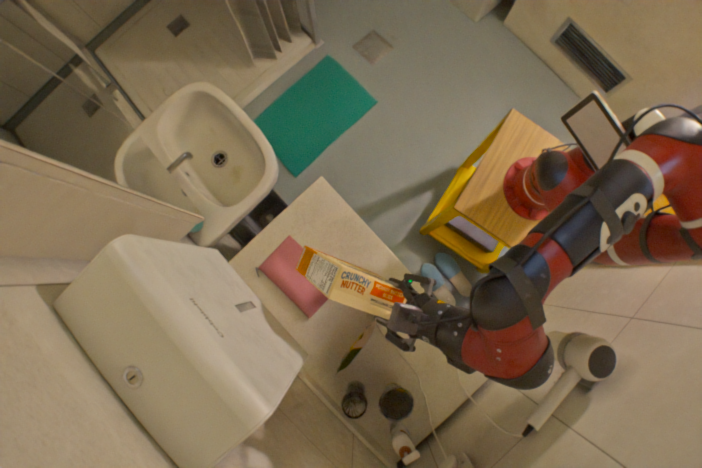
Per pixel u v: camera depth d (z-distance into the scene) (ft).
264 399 1.544
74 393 1.267
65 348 1.392
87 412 1.255
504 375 1.750
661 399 1.964
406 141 6.975
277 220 4.035
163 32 7.053
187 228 2.801
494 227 4.182
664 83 5.254
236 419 1.454
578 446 2.204
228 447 1.443
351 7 7.222
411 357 3.916
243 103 6.936
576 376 2.492
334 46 7.140
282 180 6.903
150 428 1.446
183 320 1.524
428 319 2.154
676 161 1.677
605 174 1.687
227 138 4.664
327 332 3.936
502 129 4.282
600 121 2.543
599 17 5.335
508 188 4.188
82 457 1.098
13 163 1.164
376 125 6.999
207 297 1.882
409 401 3.496
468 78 7.095
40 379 1.178
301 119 6.987
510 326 1.533
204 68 6.970
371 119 7.009
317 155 6.913
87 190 1.592
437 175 6.922
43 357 1.258
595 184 1.670
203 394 1.462
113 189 1.753
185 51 7.010
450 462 2.908
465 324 1.987
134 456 1.289
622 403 2.196
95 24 6.586
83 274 1.501
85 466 1.083
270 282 3.978
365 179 6.910
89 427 1.213
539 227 1.656
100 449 1.182
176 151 4.517
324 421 3.297
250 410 1.473
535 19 6.422
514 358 1.642
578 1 5.413
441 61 7.123
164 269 1.671
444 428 3.852
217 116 4.656
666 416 1.847
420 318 2.090
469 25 7.201
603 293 3.509
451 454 3.313
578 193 1.677
